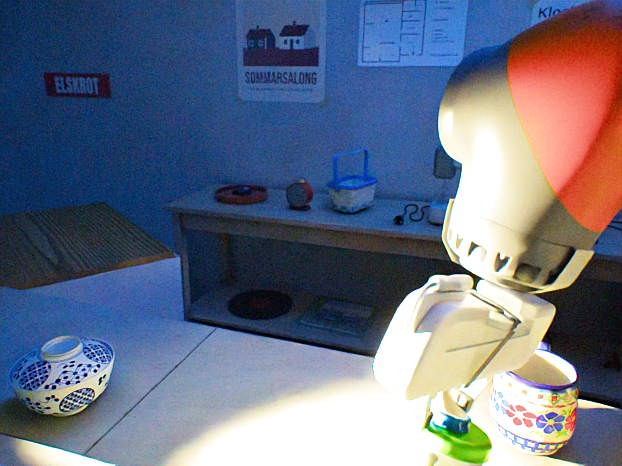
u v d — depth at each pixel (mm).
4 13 2564
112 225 1773
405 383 337
